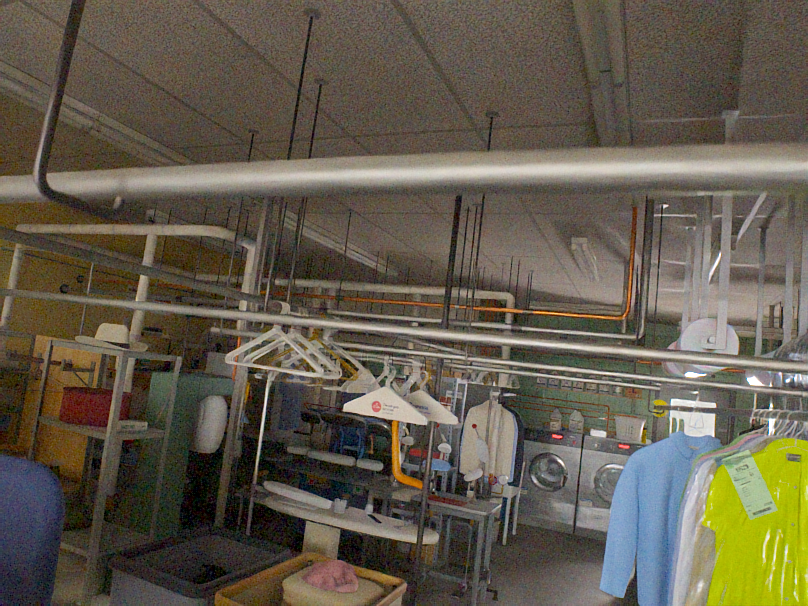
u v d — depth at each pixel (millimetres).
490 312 7017
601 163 312
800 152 274
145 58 2103
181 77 2228
